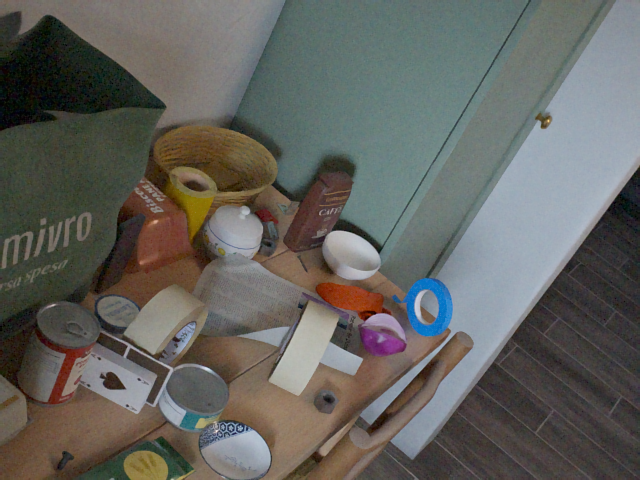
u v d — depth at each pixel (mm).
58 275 1112
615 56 1911
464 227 2142
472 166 1840
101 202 1108
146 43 1437
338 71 1676
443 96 1581
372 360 1473
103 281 1302
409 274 2033
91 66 1162
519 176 2095
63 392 1118
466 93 1557
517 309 2187
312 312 1281
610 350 3401
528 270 2143
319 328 1267
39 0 1189
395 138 1652
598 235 4171
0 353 1157
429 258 2094
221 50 1636
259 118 1798
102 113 1070
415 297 1589
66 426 1113
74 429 1115
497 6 1488
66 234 1077
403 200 1678
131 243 1305
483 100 1549
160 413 1194
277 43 1729
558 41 1736
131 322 1154
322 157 1745
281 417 1284
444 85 1574
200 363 1298
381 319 1479
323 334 1264
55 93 1207
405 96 1619
